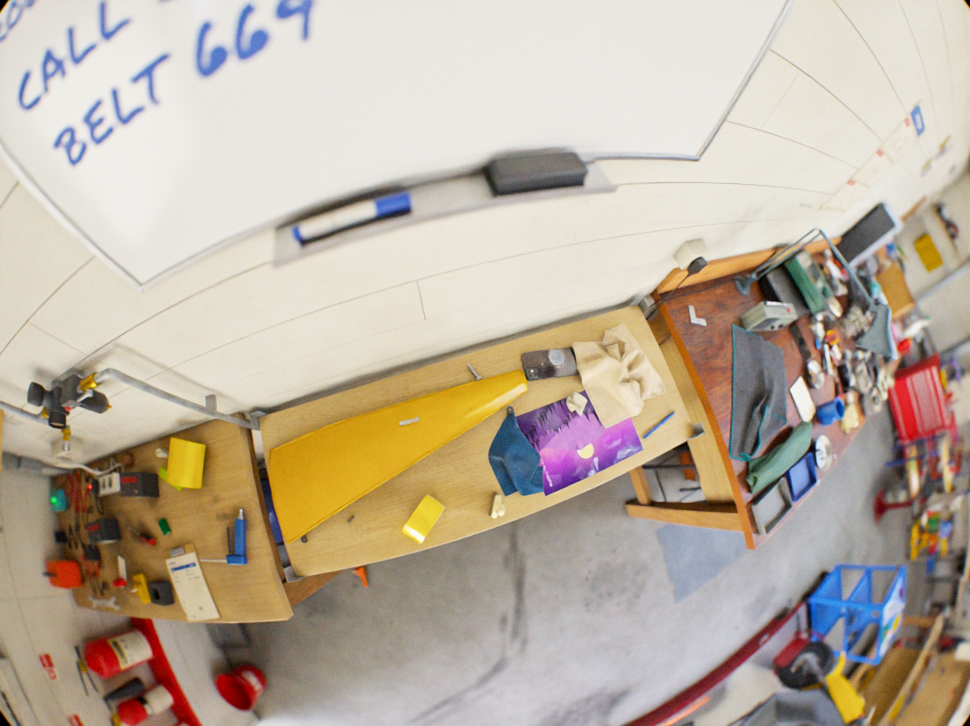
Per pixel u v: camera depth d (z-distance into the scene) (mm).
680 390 1056
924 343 1780
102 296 234
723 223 655
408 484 745
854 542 1455
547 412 827
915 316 1881
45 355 211
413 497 736
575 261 637
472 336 826
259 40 128
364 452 704
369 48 174
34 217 91
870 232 880
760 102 295
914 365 1608
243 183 236
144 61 82
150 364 398
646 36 203
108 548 501
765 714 682
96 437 486
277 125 202
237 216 265
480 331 813
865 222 891
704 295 951
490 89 246
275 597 578
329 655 1176
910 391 1555
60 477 520
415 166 308
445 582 1387
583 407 836
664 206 530
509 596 1381
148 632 599
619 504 1566
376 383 820
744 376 860
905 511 1523
